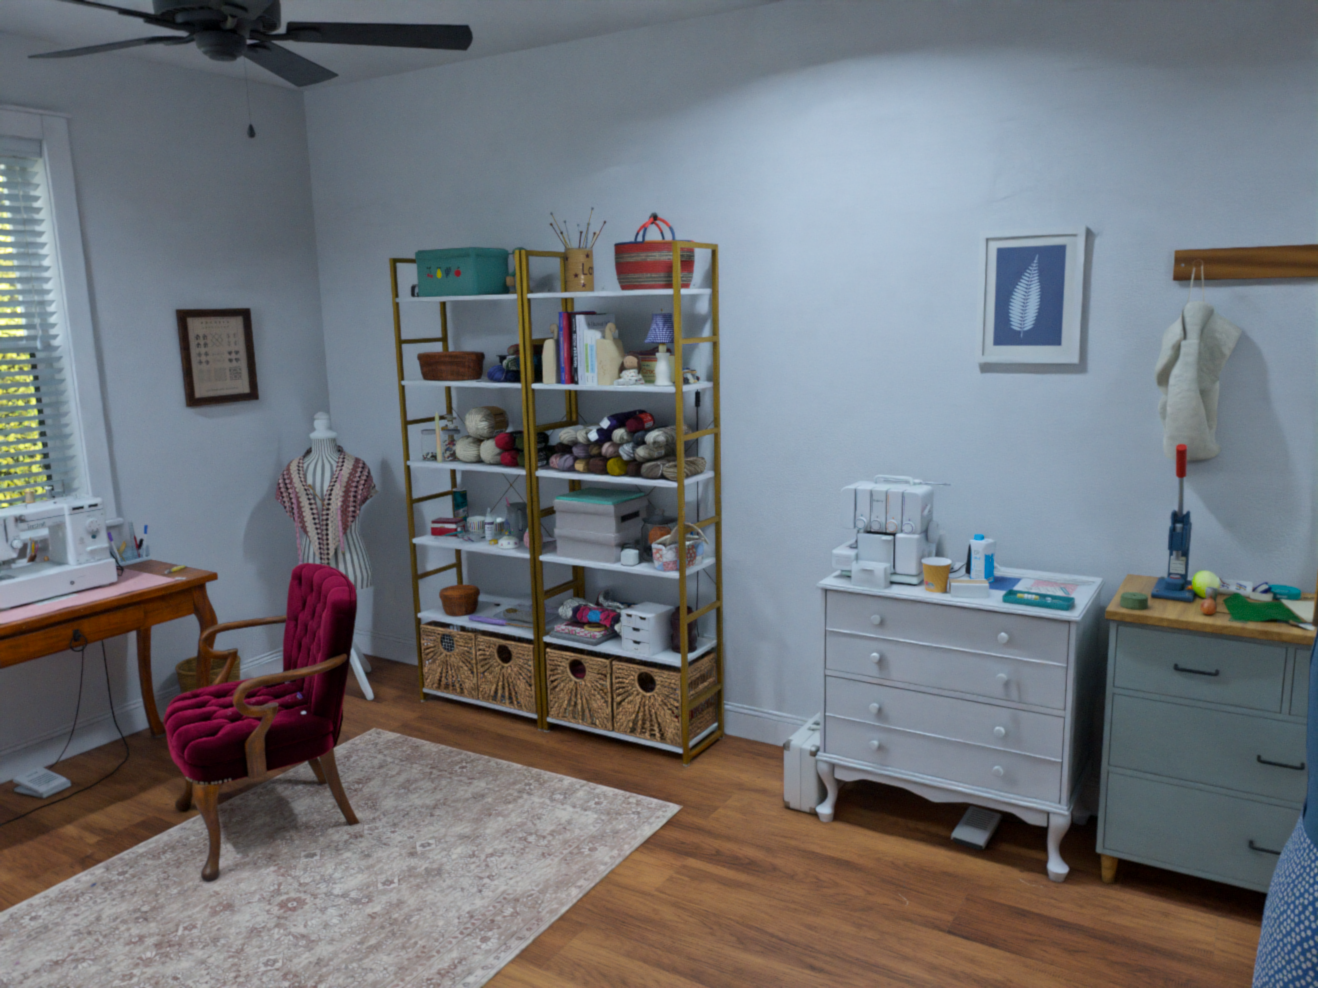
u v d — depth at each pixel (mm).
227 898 3060
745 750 4001
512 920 2916
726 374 3892
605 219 4054
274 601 4882
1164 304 3080
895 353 3536
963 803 3541
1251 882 2822
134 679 4306
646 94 3865
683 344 3731
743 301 3803
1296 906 1474
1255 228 2927
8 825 3544
